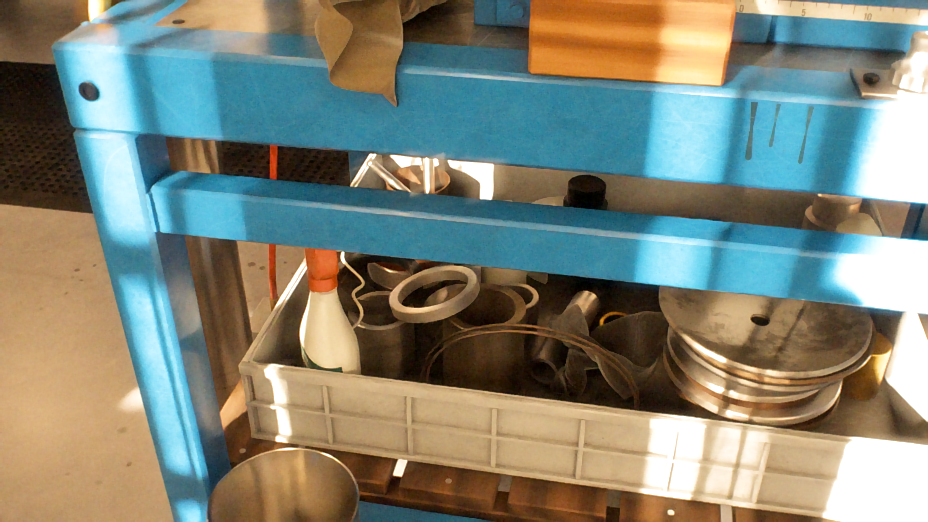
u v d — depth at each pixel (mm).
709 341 981
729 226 758
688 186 1460
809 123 659
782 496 1005
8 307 2005
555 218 769
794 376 926
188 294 920
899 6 714
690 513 1014
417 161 1530
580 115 691
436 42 754
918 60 639
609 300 1348
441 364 1224
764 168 685
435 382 1193
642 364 1100
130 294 880
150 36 758
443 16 811
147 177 815
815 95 652
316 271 986
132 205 820
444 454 1070
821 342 994
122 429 1682
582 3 645
